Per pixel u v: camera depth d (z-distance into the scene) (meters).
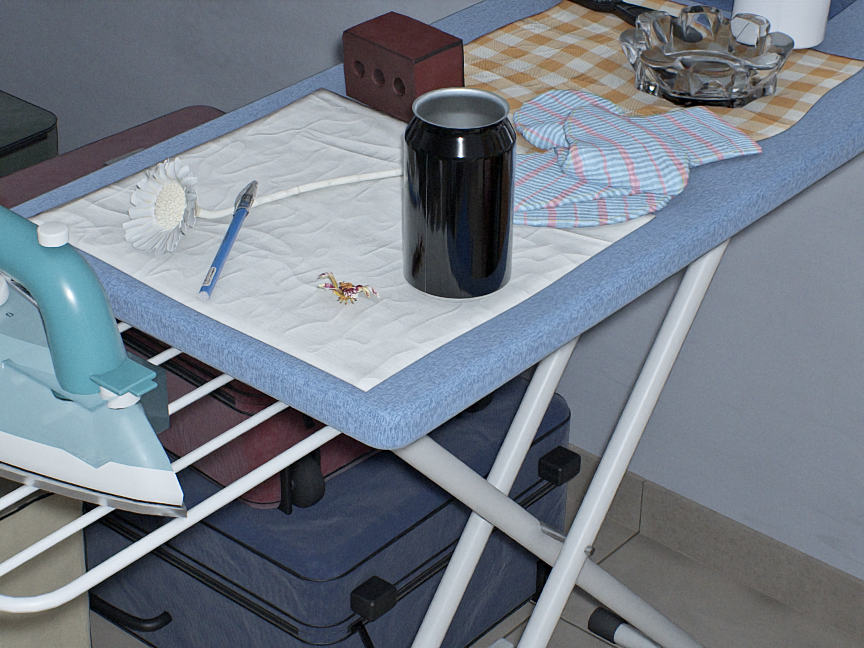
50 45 2.852
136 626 2.147
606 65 1.506
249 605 2.047
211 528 2.040
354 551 1.989
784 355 2.184
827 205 2.068
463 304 1.194
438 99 1.178
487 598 2.220
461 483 1.493
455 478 1.484
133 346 2.052
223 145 1.377
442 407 1.120
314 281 1.217
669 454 2.359
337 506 2.046
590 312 1.212
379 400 1.105
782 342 2.179
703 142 1.378
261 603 2.035
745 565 2.336
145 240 1.246
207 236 1.264
